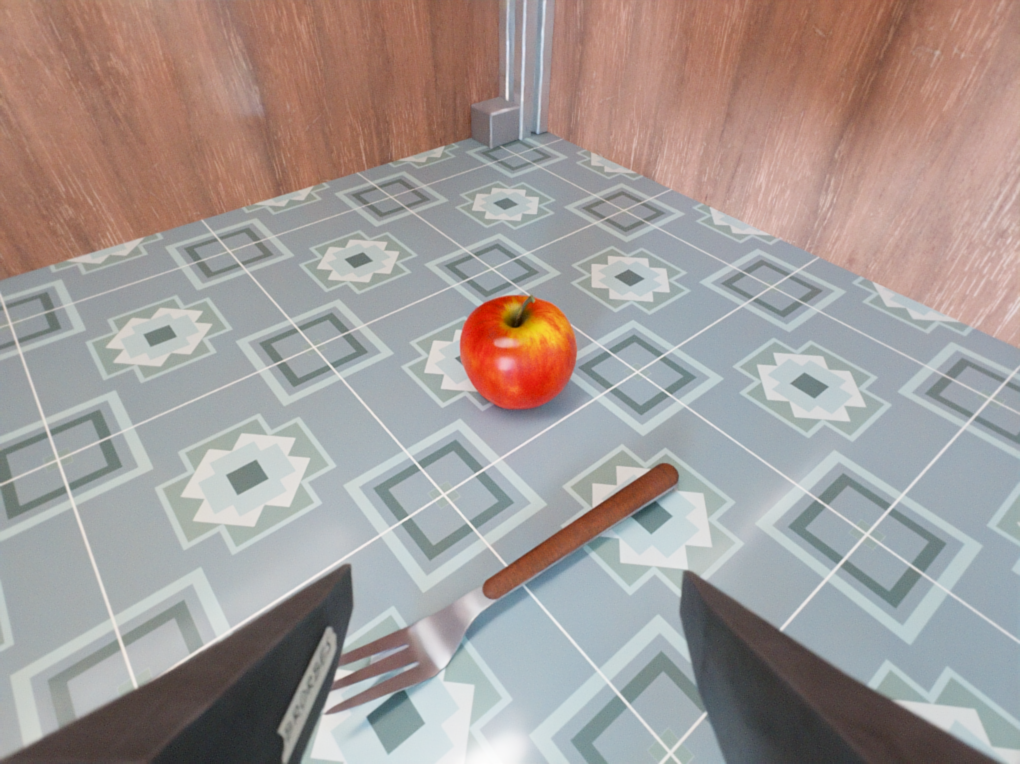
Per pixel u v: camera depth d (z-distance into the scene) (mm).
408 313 424
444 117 614
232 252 479
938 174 393
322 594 105
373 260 473
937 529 300
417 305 431
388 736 231
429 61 570
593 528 282
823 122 434
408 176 581
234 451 332
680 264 472
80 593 272
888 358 393
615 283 453
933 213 405
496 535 295
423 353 393
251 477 319
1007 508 309
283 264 467
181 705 74
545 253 482
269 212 527
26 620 263
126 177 463
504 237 500
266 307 427
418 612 266
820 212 465
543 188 565
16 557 285
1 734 231
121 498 309
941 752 67
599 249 487
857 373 382
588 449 335
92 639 257
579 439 340
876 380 378
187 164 485
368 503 308
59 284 445
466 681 246
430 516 302
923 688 246
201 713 72
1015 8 332
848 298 441
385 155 595
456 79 599
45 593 272
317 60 505
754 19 441
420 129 604
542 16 578
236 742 80
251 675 83
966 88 363
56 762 64
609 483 318
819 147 444
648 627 262
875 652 256
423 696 241
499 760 225
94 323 412
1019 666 252
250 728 83
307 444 336
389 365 384
